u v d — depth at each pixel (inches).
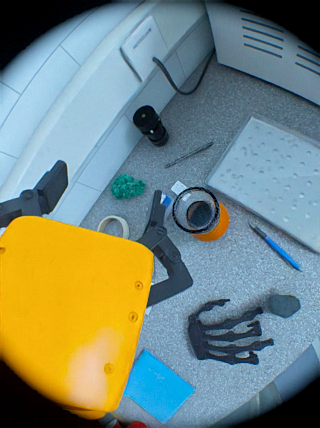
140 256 5.01
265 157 16.16
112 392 3.14
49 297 3.62
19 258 3.90
